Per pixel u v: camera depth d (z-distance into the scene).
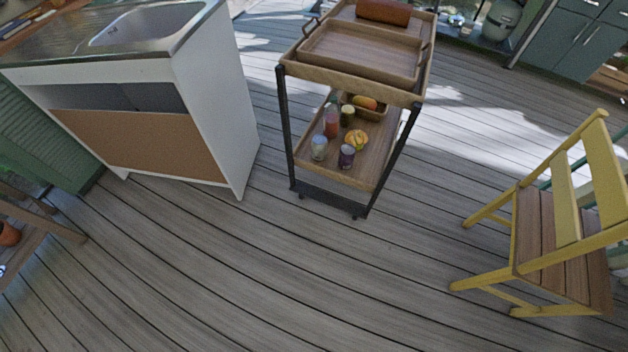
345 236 1.184
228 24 0.832
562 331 0.866
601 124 0.466
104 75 0.627
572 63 1.624
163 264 1.114
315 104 1.679
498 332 0.899
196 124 0.781
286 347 0.925
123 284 1.054
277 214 1.255
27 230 0.975
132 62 0.575
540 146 1.464
